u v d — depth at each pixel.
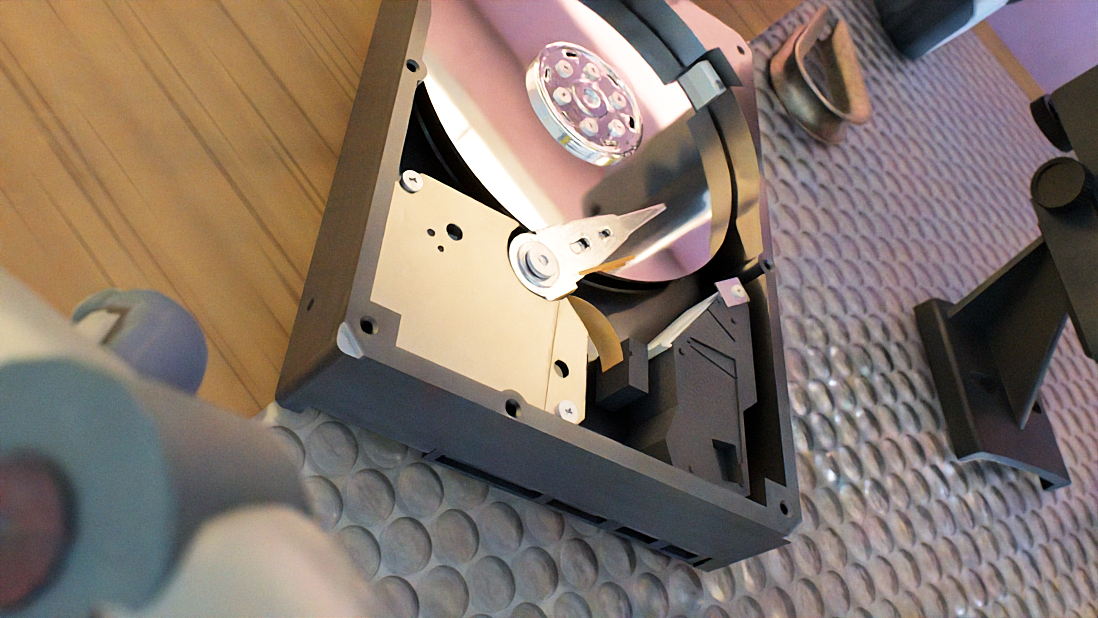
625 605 0.195
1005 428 0.288
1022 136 0.461
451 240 0.186
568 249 0.205
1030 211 0.420
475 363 0.174
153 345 0.095
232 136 0.198
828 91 0.366
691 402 0.197
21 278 0.159
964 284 0.350
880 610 0.237
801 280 0.291
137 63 0.193
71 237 0.167
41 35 0.184
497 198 0.203
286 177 0.200
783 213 0.304
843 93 0.347
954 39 0.475
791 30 0.374
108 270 0.168
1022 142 0.457
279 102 0.209
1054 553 0.295
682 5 0.273
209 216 0.185
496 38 0.231
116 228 0.173
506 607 0.179
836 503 0.248
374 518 0.173
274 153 0.202
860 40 0.408
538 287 0.194
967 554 0.269
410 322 0.170
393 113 0.186
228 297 0.179
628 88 0.248
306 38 0.224
